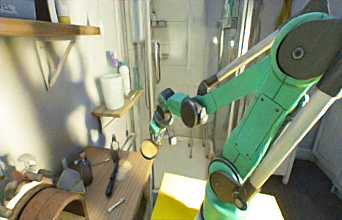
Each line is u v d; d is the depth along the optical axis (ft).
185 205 1.575
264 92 0.676
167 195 1.679
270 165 0.596
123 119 3.830
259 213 1.488
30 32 0.991
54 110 1.895
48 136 1.829
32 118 1.636
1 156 1.381
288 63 0.525
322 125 5.724
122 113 2.563
